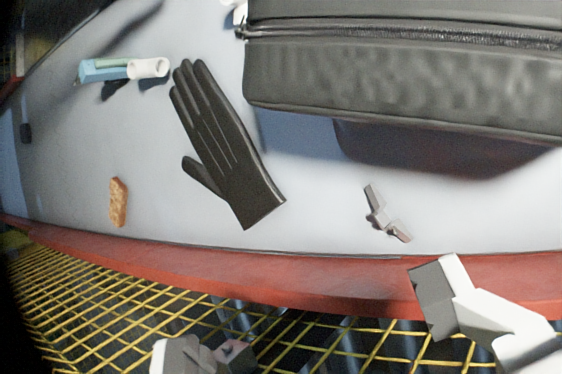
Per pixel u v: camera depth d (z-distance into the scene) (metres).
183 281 0.456
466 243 0.421
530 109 0.193
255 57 0.236
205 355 0.108
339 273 0.430
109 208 0.612
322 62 0.220
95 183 0.643
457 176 0.410
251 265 0.476
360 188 0.446
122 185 0.589
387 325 0.707
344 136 0.440
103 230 0.666
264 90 0.239
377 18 0.206
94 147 0.620
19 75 0.719
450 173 0.411
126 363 2.713
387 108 0.218
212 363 0.110
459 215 0.417
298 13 0.216
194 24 0.479
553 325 0.609
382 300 0.362
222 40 0.468
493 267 0.393
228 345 0.366
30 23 0.689
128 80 0.547
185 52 0.493
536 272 0.365
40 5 0.653
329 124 0.443
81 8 0.573
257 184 0.476
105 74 0.471
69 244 0.614
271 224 0.497
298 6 0.217
